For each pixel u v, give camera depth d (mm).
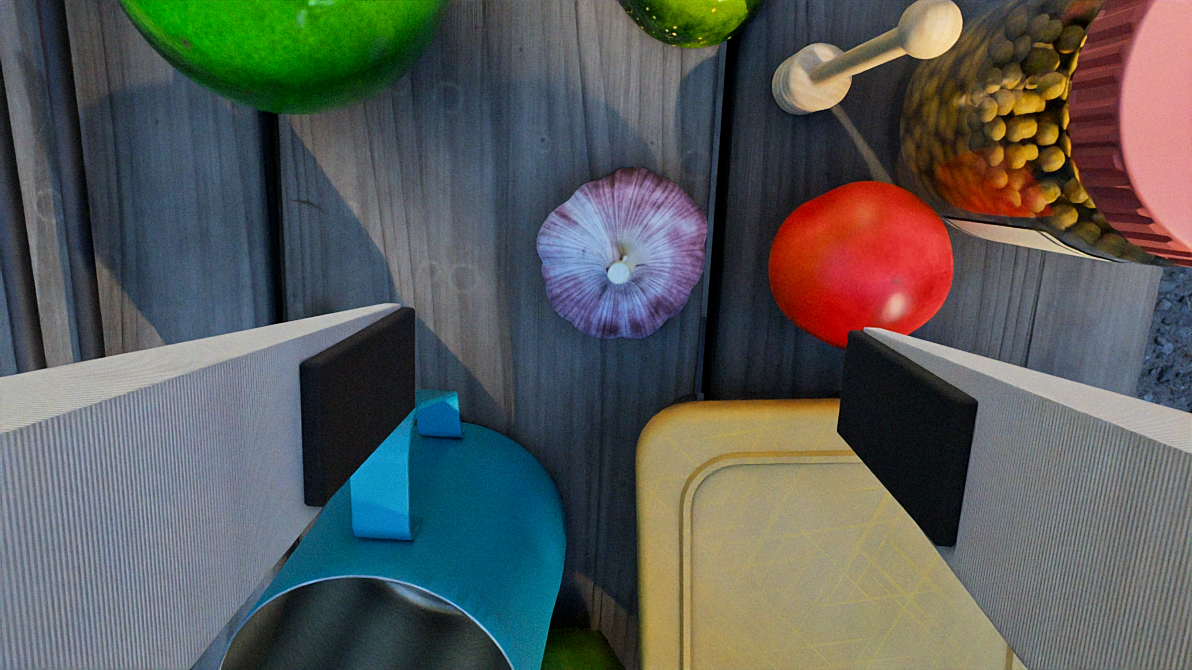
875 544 238
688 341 280
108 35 265
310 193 274
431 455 252
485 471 250
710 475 235
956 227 248
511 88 263
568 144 266
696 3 233
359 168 271
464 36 259
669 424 233
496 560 211
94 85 269
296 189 274
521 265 276
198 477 52
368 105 266
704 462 234
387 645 281
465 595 189
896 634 244
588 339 282
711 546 240
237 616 315
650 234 232
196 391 51
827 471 233
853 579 241
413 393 100
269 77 187
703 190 268
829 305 229
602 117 264
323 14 177
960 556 66
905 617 243
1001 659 245
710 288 303
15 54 267
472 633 298
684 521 237
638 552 245
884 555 238
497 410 289
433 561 195
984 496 63
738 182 267
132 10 182
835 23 253
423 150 269
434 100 265
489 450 265
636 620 307
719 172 292
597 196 239
